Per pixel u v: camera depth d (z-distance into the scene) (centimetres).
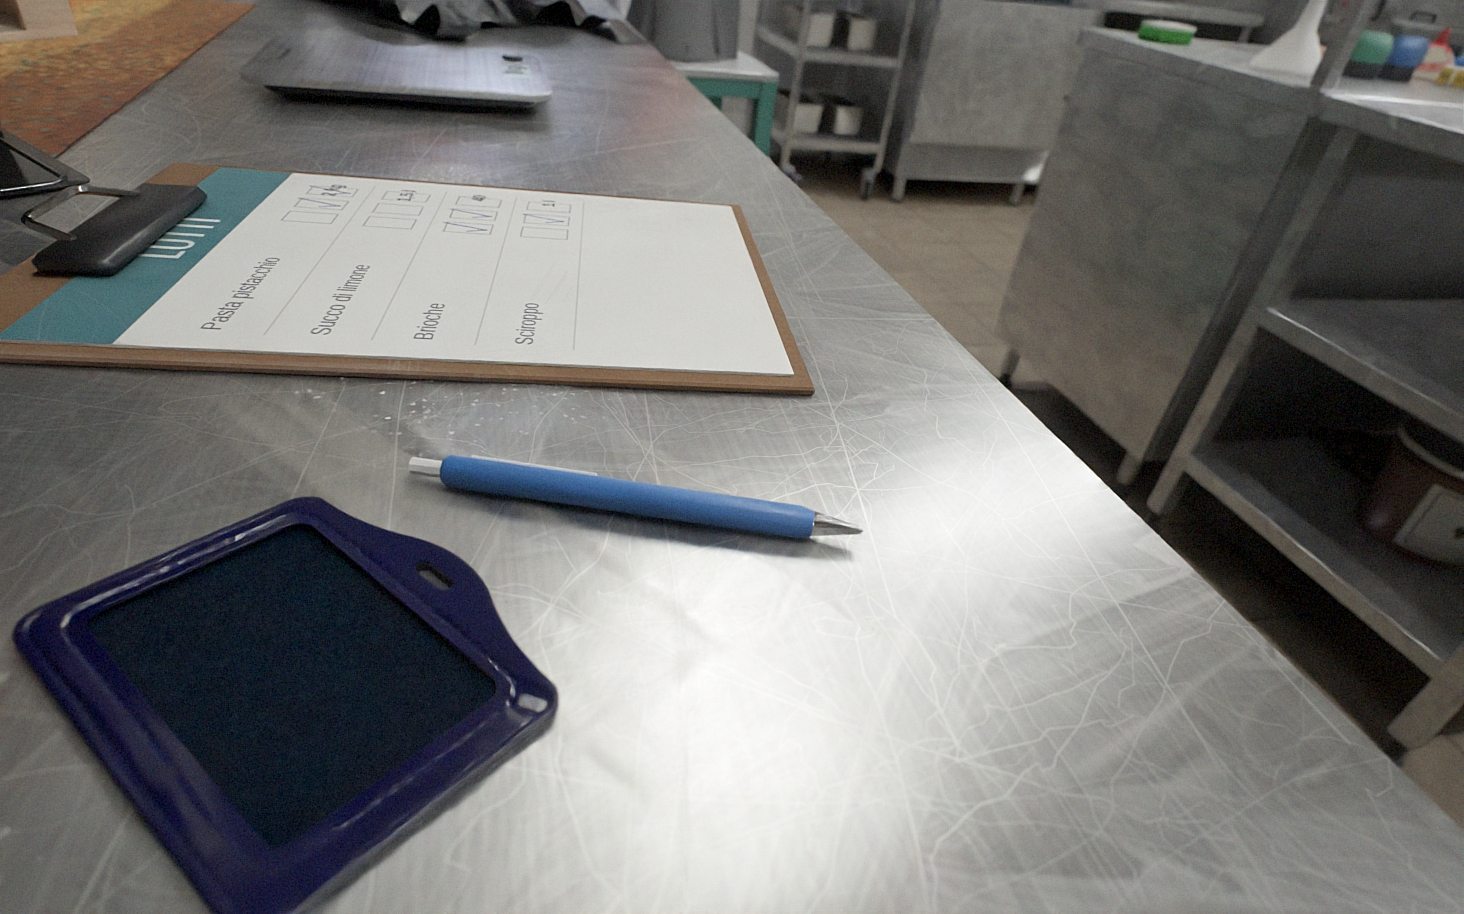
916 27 341.2
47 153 45.1
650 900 15.8
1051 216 205.5
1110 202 186.0
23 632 18.9
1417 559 148.2
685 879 16.2
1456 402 126.4
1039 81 352.4
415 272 37.0
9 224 37.5
